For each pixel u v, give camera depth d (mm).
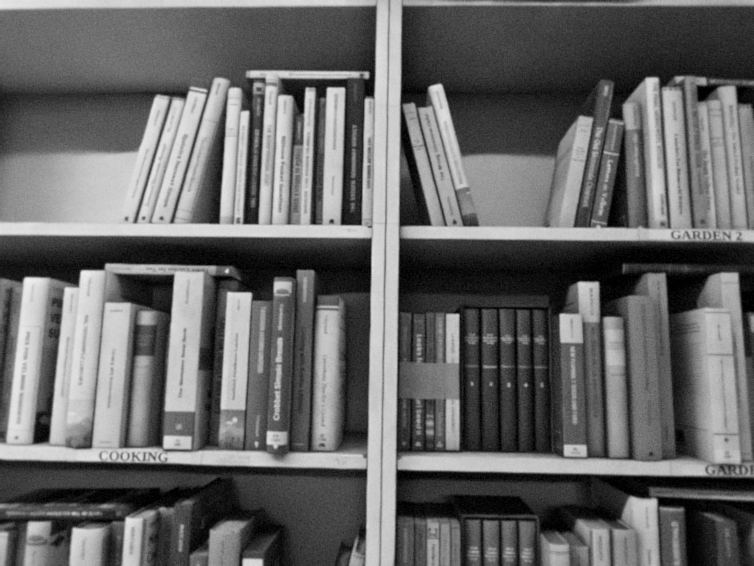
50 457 753
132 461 748
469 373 800
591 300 778
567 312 838
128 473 1002
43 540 758
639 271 797
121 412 761
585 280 1028
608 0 819
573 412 748
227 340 780
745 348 789
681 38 895
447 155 824
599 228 777
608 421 752
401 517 781
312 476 992
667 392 759
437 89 837
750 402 778
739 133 820
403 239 788
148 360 782
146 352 782
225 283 827
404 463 737
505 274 1035
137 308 803
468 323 811
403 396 788
